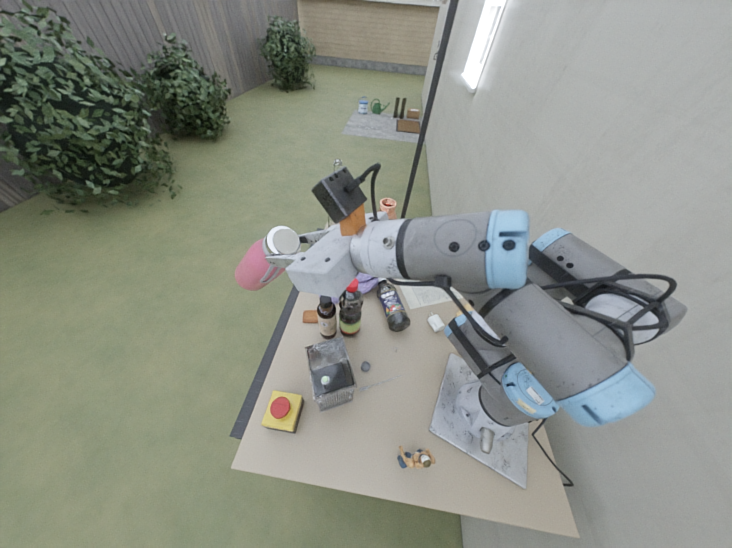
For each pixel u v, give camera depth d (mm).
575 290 333
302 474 483
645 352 469
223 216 2407
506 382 428
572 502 569
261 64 5960
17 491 1045
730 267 376
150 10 3263
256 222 2374
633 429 470
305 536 1004
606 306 264
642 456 449
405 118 4898
